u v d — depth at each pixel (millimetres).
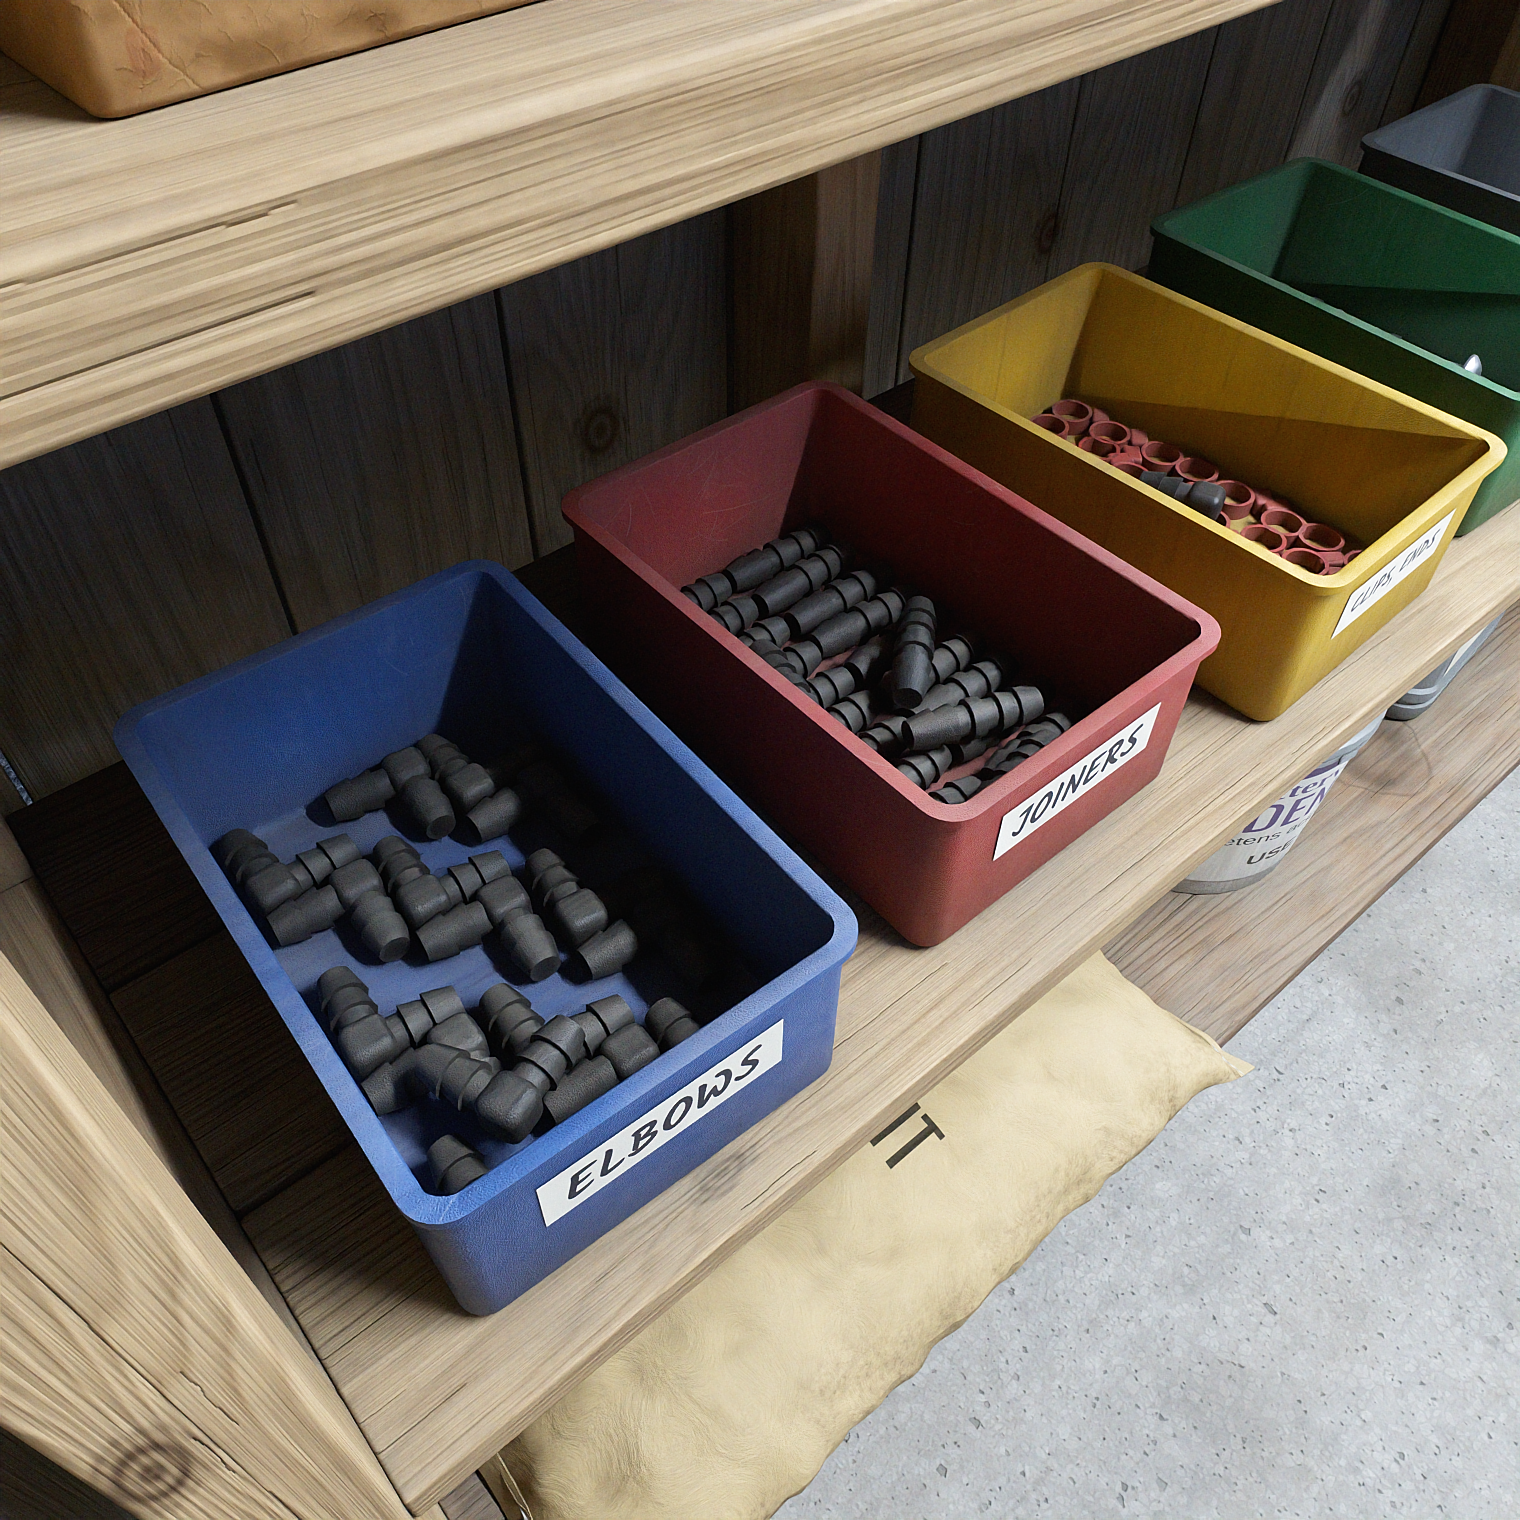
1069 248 942
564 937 484
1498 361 753
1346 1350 888
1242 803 547
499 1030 451
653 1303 408
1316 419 642
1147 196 969
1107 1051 786
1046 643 573
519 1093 410
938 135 783
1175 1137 993
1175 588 572
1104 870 523
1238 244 791
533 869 497
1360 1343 891
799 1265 690
